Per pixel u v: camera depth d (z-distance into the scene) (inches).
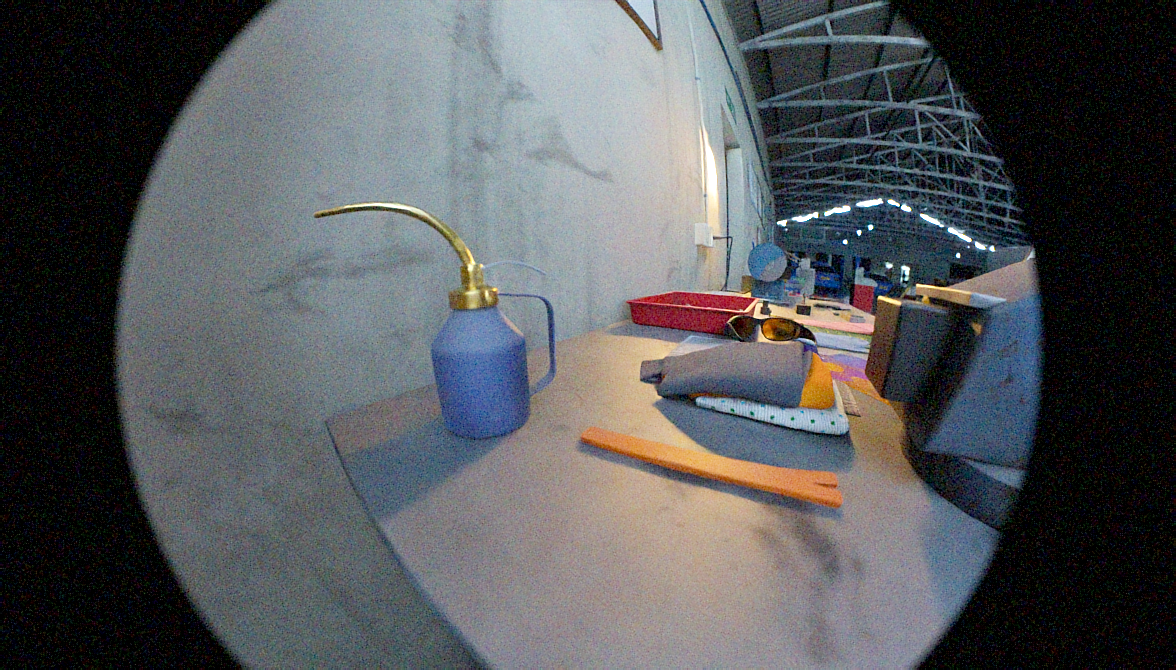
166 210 3.71
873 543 3.62
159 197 3.37
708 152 47.84
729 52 71.52
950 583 2.02
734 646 2.74
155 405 4.10
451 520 5.44
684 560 4.44
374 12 6.77
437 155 11.78
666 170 32.51
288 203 7.35
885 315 5.74
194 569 4.29
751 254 42.51
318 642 8.12
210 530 5.31
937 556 2.64
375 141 9.34
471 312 8.30
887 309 5.61
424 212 7.53
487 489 6.48
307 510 8.95
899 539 3.43
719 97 55.55
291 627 7.20
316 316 9.10
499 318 8.73
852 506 4.69
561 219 19.49
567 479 6.89
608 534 5.20
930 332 4.37
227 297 6.20
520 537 5.14
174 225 4.10
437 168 11.97
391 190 10.54
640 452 7.55
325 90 6.92
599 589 4.03
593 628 3.34
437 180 12.14
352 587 10.30
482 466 7.33
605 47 19.66
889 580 2.77
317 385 9.41
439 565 4.32
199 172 4.33
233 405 6.64
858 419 8.05
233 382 6.64
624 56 22.15
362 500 5.70
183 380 5.04
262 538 7.11
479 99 12.57
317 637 8.15
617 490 6.45
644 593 3.89
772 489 5.72
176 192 3.85
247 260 6.59
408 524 5.17
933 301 5.26
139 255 3.22
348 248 9.68
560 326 21.17
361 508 11.08
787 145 230.71
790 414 8.17
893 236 474.55
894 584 2.65
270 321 7.65
